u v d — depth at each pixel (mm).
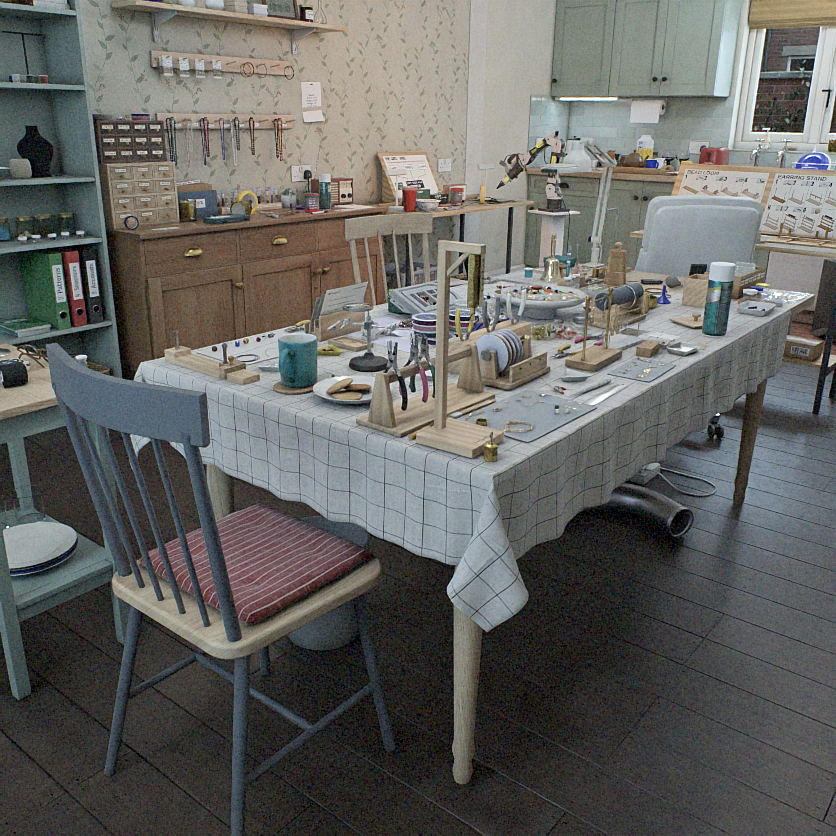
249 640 1370
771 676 2012
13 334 3319
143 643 2103
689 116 6173
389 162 5086
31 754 1734
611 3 6007
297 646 2099
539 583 2400
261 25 4216
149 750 1750
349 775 1692
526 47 6093
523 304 1956
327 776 1688
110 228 3602
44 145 3339
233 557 1567
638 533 2699
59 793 1636
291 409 1565
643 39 5938
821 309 5189
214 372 1752
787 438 3527
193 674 1989
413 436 1423
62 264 3370
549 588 2375
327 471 1518
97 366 3733
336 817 1594
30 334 3344
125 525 2701
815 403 3820
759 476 3146
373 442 1434
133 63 3721
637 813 1609
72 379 1270
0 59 3257
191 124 3946
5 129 3330
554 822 1586
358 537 2162
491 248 6322
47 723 1823
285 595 1452
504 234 6420
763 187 3986
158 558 1559
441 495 1365
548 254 5118
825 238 3731
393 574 2437
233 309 3943
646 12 5876
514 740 1793
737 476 2890
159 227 3656
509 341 1717
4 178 3271
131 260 3555
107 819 1578
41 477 3046
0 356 2043
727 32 5670
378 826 1571
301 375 1657
